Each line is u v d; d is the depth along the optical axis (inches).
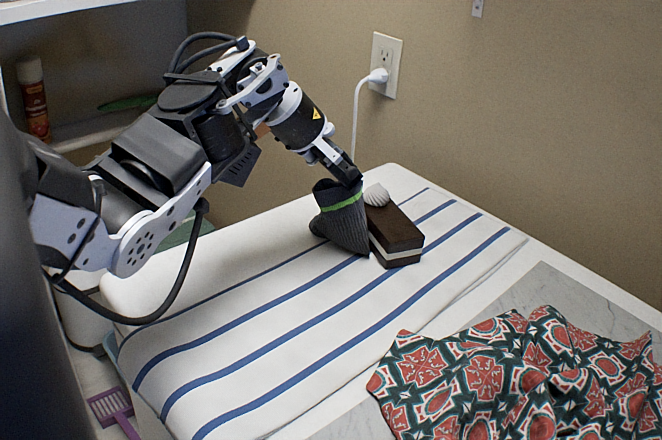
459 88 33.57
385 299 23.73
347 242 26.12
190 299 23.65
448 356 19.34
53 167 11.10
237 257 26.46
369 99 40.67
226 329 21.94
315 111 22.32
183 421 17.84
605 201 26.85
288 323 22.35
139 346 20.77
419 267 25.78
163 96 18.91
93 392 56.05
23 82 47.90
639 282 25.75
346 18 40.11
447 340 21.33
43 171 11.60
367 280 24.92
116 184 17.52
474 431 16.57
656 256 24.53
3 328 2.17
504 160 32.19
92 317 58.94
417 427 16.63
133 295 23.70
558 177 29.20
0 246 2.28
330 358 20.57
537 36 27.84
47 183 11.12
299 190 51.71
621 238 26.38
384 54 37.73
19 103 52.10
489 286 24.56
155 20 58.13
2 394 2.22
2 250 2.27
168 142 17.38
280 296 23.86
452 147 35.41
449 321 22.53
